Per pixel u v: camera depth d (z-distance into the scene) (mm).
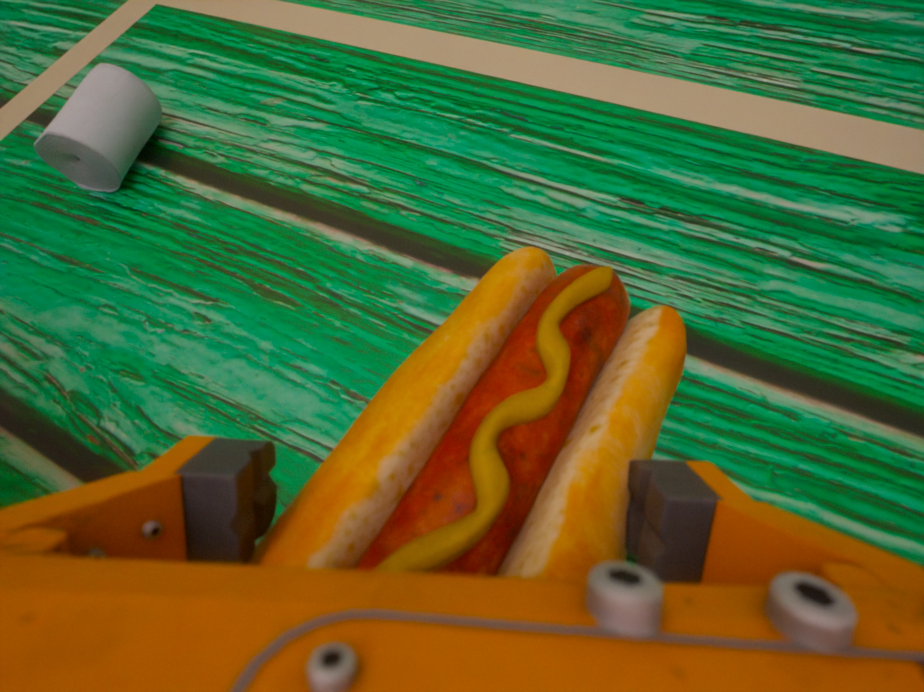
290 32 298
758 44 244
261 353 200
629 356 108
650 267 196
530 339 106
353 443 95
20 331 220
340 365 193
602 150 226
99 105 234
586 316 109
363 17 295
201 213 239
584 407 108
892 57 230
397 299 203
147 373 202
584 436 95
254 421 187
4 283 234
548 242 207
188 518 78
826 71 231
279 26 302
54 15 343
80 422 196
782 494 154
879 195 197
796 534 69
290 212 232
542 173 224
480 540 85
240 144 258
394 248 215
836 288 182
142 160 262
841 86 226
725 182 209
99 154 229
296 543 81
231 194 242
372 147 245
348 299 206
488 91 253
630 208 209
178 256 228
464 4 289
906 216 192
